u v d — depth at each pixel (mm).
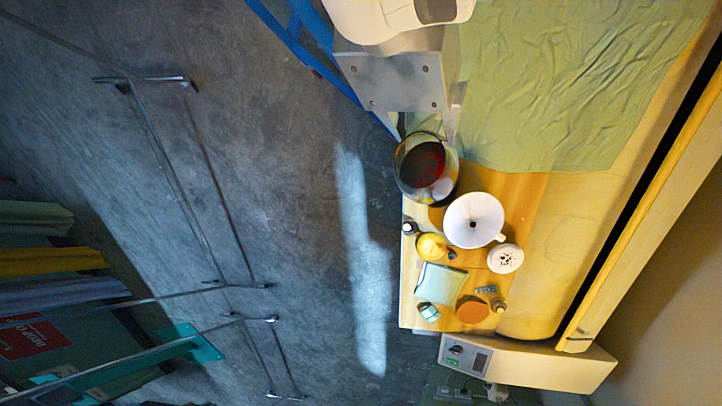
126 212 1580
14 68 1192
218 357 2390
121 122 1261
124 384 2275
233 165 1299
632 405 649
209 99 1140
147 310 2146
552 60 387
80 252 936
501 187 502
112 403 3493
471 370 757
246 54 1024
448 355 784
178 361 2573
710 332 490
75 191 1548
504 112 433
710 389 469
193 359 2483
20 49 1141
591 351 681
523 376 707
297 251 1550
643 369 637
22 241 1607
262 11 739
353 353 2050
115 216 1612
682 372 531
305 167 1249
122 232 1681
